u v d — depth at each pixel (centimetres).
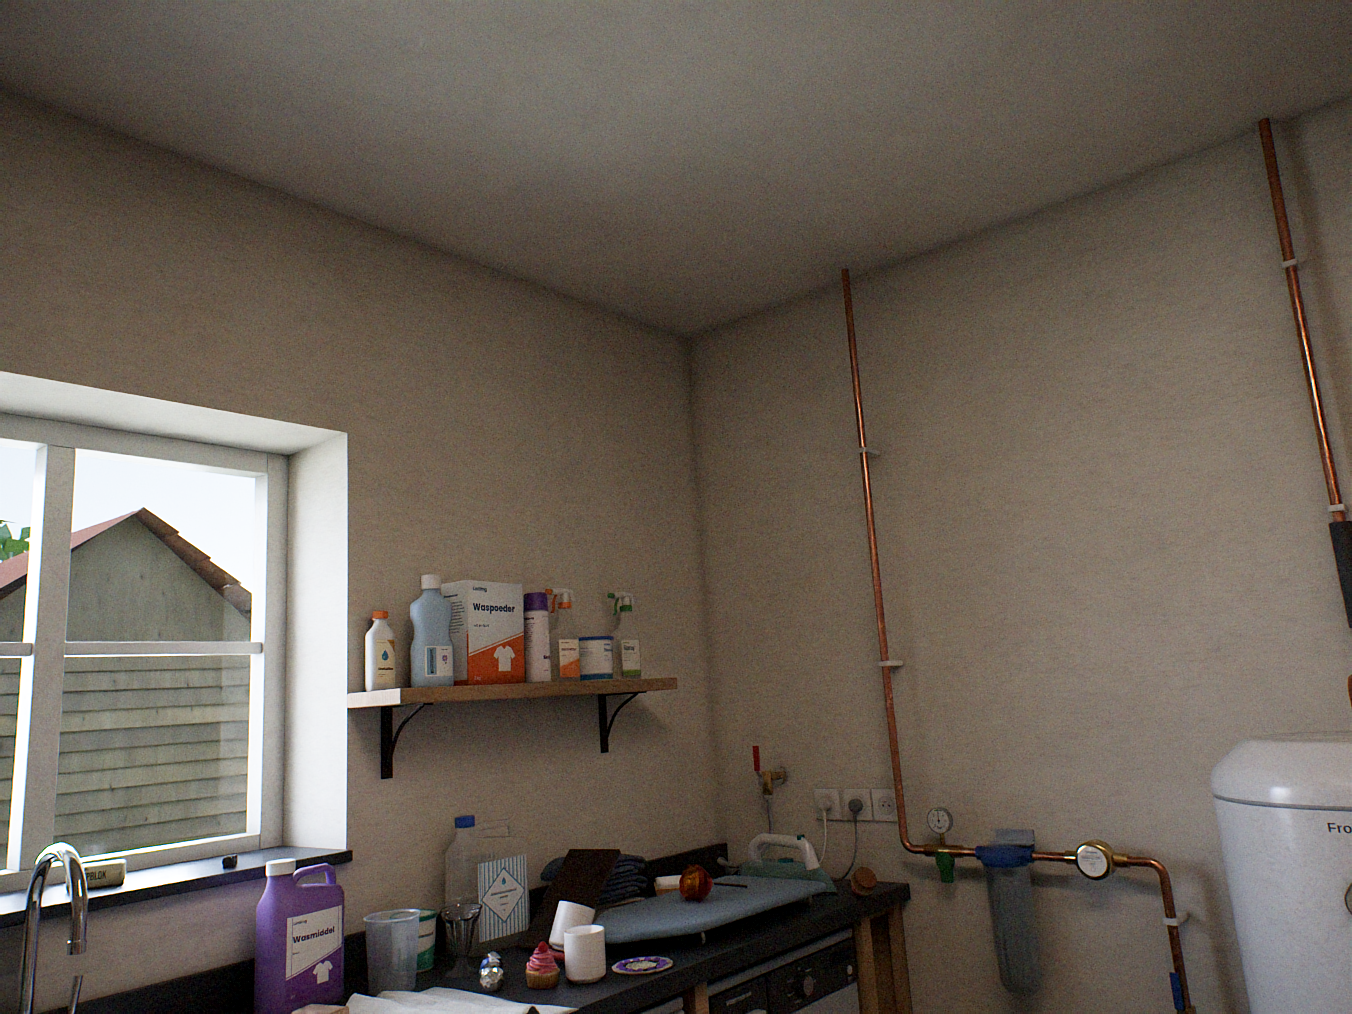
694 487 333.4
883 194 253.6
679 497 326.4
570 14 180.9
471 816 229.7
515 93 202.7
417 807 233.0
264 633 239.7
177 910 190.6
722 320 330.4
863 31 190.9
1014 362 268.2
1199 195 243.2
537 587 272.7
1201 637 232.4
